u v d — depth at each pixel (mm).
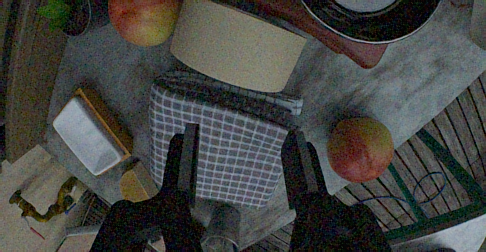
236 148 253
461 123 1078
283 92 280
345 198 1463
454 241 348
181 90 227
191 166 95
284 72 180
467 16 190
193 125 110
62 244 809
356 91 266
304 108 286
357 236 87
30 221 708
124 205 78
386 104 267
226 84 258
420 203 1409
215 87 256
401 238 366
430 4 97
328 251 74
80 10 198
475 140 1113
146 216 82
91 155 330
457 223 327
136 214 77
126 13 184
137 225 77
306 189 97
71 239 807
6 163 386
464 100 1008
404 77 247
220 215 371
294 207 111
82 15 201
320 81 266
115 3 176
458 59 220
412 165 1271
